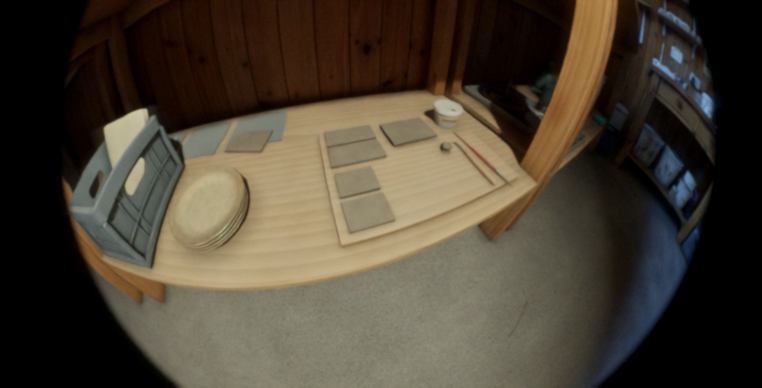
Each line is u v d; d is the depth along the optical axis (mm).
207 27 381
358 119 573
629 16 213
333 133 476
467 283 439
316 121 555
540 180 371
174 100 428
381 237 283
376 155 417
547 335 232
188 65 405
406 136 470
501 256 498
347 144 455
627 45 490
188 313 202
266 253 234
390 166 402
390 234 289
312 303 377
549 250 480
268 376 157
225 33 422
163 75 364
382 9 579
